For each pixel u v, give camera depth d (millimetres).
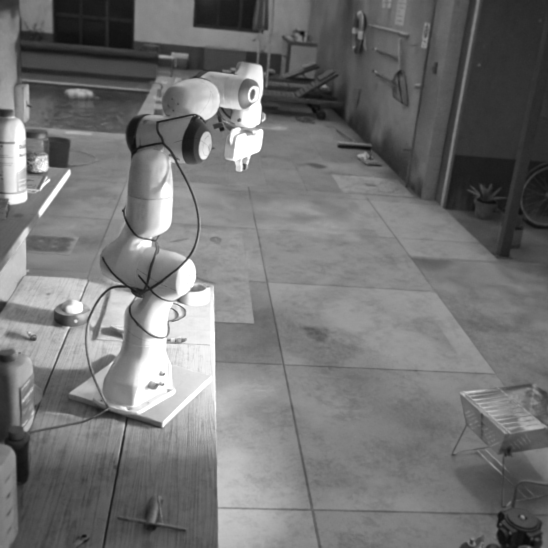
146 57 15279
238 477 3083
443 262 5913
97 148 8558
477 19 6869
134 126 1825
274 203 7072
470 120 7162
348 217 6861
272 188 7596
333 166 8843
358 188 7955
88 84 14059
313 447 3337
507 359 4370
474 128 7193
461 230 6810
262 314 4644
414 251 6106
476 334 4665
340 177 8357
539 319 4992
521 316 5011
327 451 3319
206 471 1703
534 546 1989
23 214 1878
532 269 5958
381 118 9660
